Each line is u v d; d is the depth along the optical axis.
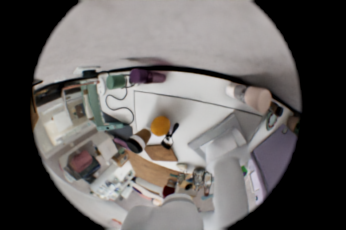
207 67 0.167
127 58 0.143
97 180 1.016
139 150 0.212
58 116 0.791
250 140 0.175
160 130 0.202
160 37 0.061
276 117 0.093
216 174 0.123
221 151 0.150
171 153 0.299
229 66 0.104
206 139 0.223
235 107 0.177
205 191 0.185
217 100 0.194
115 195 1.312
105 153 1.217
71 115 1.361
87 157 0.839
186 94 0.221
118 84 0.145
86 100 0.434
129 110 0.313
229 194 0.050
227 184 0.075
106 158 1.226
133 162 2.207
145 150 0.356
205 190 0.190
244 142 0.115
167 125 0.215
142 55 0.128
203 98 0.207
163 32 0.051
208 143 0.219
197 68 0.209
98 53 0.079
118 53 0.102
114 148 1.491
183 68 0.254
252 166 0.122
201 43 0.061
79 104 1.625
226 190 0.063
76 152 0.738
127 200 1.802
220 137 0.193
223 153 0.140
